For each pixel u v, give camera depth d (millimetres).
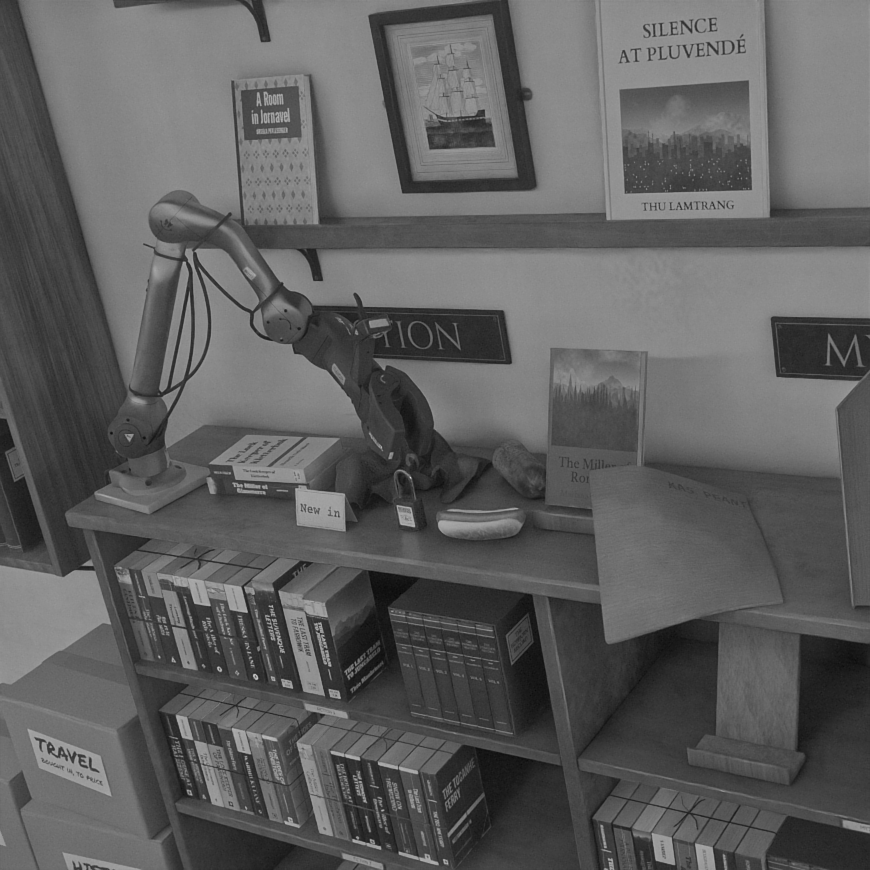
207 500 2352
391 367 2202
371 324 2105
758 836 1991
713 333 2064
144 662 2513
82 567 2811
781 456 2087
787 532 1913
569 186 2091
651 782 1985
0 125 2505
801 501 1983
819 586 1777
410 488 2094
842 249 1913
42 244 2596
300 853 2891
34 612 3259
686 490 1970
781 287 1980
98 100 2515
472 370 2321
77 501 2702
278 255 2440
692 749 1970
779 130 1893
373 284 2357
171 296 2281
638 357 1979
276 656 2323
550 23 2003
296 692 2333
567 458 2048
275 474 2284
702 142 1896
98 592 3100
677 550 1869
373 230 2187
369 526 2156
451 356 2320
